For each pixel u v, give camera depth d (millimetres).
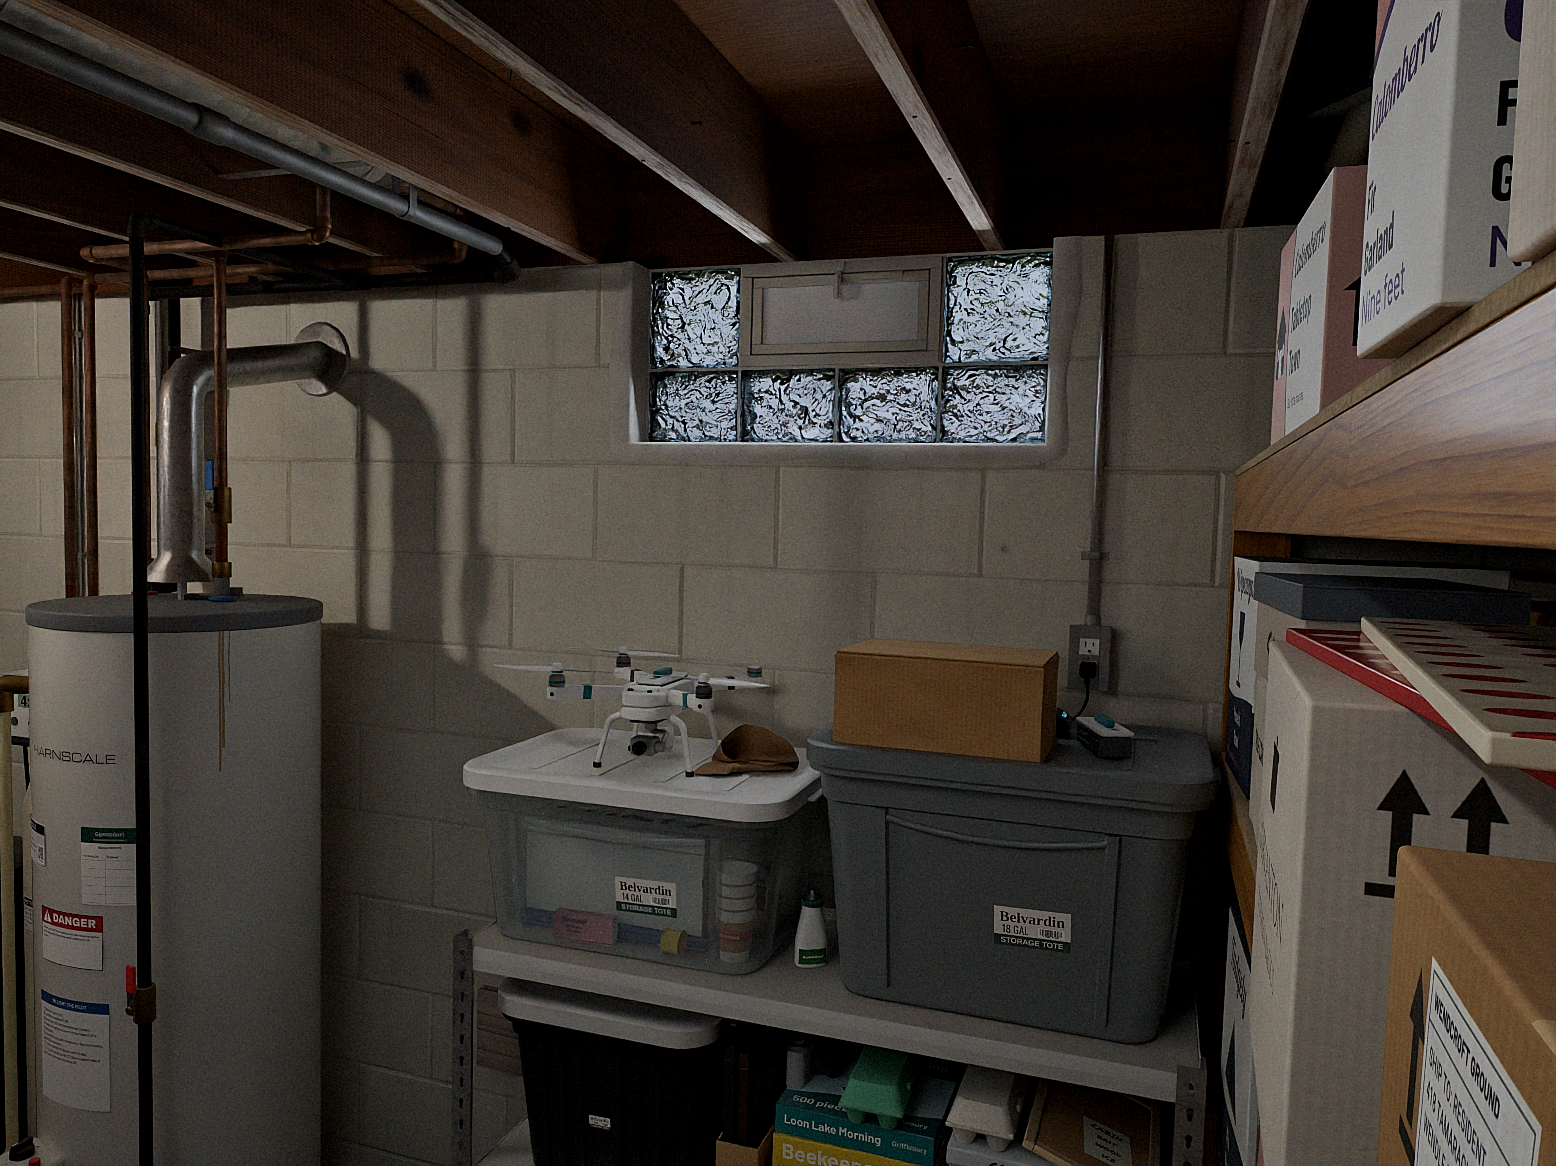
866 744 1685
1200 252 1876
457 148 1789
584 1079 1889
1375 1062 537
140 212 1777
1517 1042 254
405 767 2480
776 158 2036
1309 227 1091
